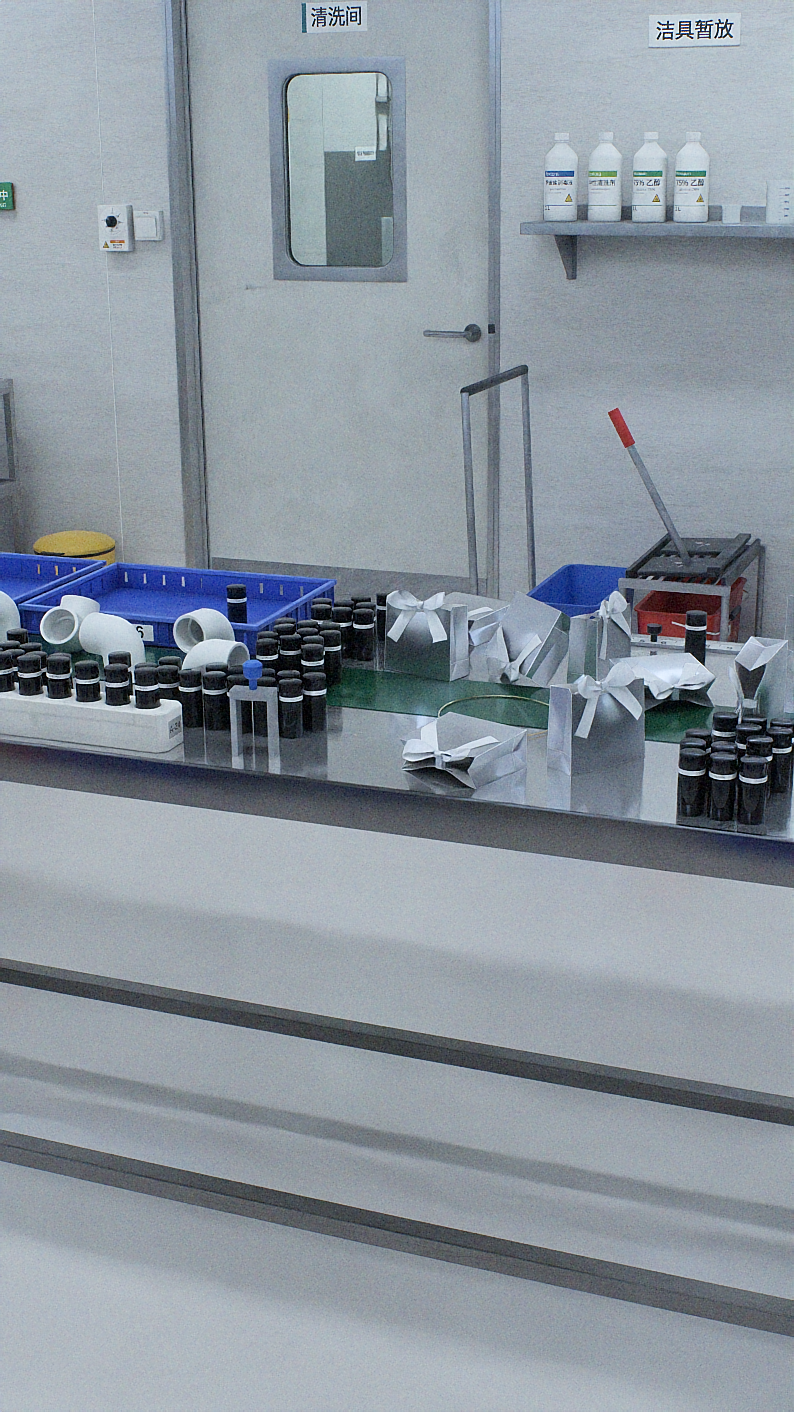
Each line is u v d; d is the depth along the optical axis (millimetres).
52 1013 3255
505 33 4722
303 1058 3085
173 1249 2551
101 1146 2818
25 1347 2342
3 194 5392
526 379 4891
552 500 5053
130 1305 2427
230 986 3353
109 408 5496
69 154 5296
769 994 3293
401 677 2446
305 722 2231
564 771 2074
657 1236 2567
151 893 3774
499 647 2443
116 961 3461
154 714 2143
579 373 4917
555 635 2380
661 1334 2354
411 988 3337
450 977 3379
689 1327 2367
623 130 4683
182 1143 2825
